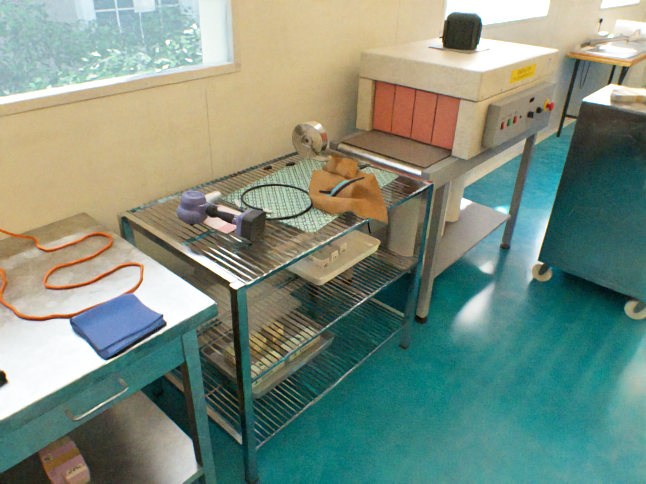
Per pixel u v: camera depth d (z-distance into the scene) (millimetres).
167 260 1860
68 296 1157
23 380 928
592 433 1762
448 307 2387
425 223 1825
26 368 955
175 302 1149
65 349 1004
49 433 979
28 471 1380
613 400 1897
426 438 1734
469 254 2816
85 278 1222
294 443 1704
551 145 4511
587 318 2336
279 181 1719
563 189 2307
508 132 2006
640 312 2300
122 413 1570
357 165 1754
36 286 1187
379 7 2253
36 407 891
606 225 2233
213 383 1932
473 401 1884
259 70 1865
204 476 1437
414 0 2432
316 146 1876
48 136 1380
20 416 872
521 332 2239
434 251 2085
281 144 2096
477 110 1829
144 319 1075
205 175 1852
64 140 1418
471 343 2168
